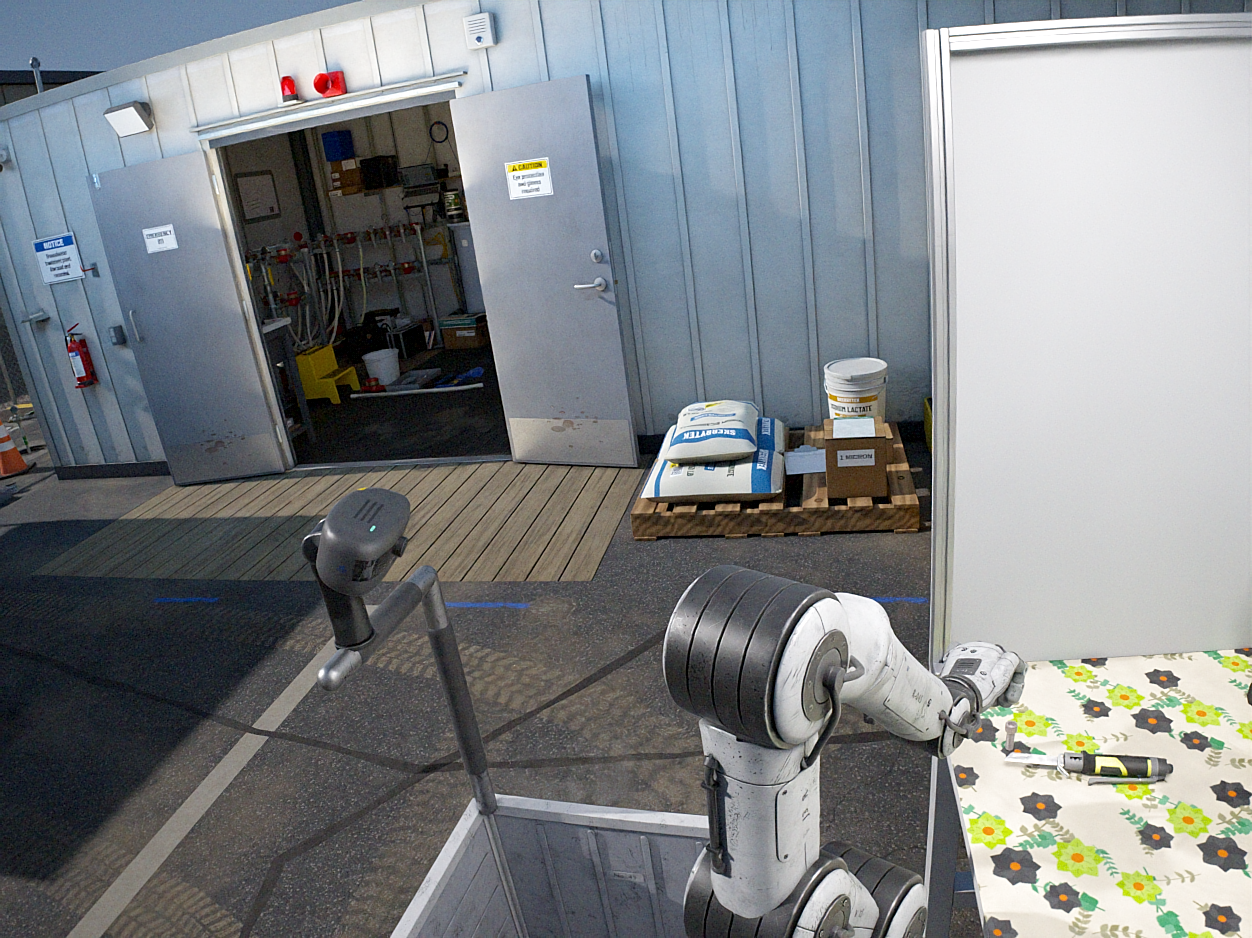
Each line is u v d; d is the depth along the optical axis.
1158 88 1.011
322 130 8.340
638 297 4.318
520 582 3.387
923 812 1.973
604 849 1.249
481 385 6.453
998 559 1.295
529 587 3.339
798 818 0.584
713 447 3.594
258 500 4.678
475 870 1.240
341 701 2.724
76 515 4.821
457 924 1.175
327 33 4.096
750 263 4.133
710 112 3.912
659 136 3.999
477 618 3.153
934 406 1.213
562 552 3.601
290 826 2.172
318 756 2.456
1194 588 1.257
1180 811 0.996
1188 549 1.235
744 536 3.512
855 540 3.370
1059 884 0.931
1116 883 0.914
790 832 0.578
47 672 3.063
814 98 3.800
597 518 3.891
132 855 2.086
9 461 5.842
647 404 4.515
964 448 1.239
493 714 2.577
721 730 0.552
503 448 5.012
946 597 1.302
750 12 3.710
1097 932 0.857
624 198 4.143
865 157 3.843
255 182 7.808
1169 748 1.106
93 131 4.545
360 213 8.602
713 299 4.248
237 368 4.827
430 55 4.041
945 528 1.266
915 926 0.778
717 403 3.996
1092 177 1.069
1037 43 0.995
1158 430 1.177
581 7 3.837
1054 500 1.244
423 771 2.350
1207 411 1.153
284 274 8.262
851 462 3.384
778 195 3.997
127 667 3.054
